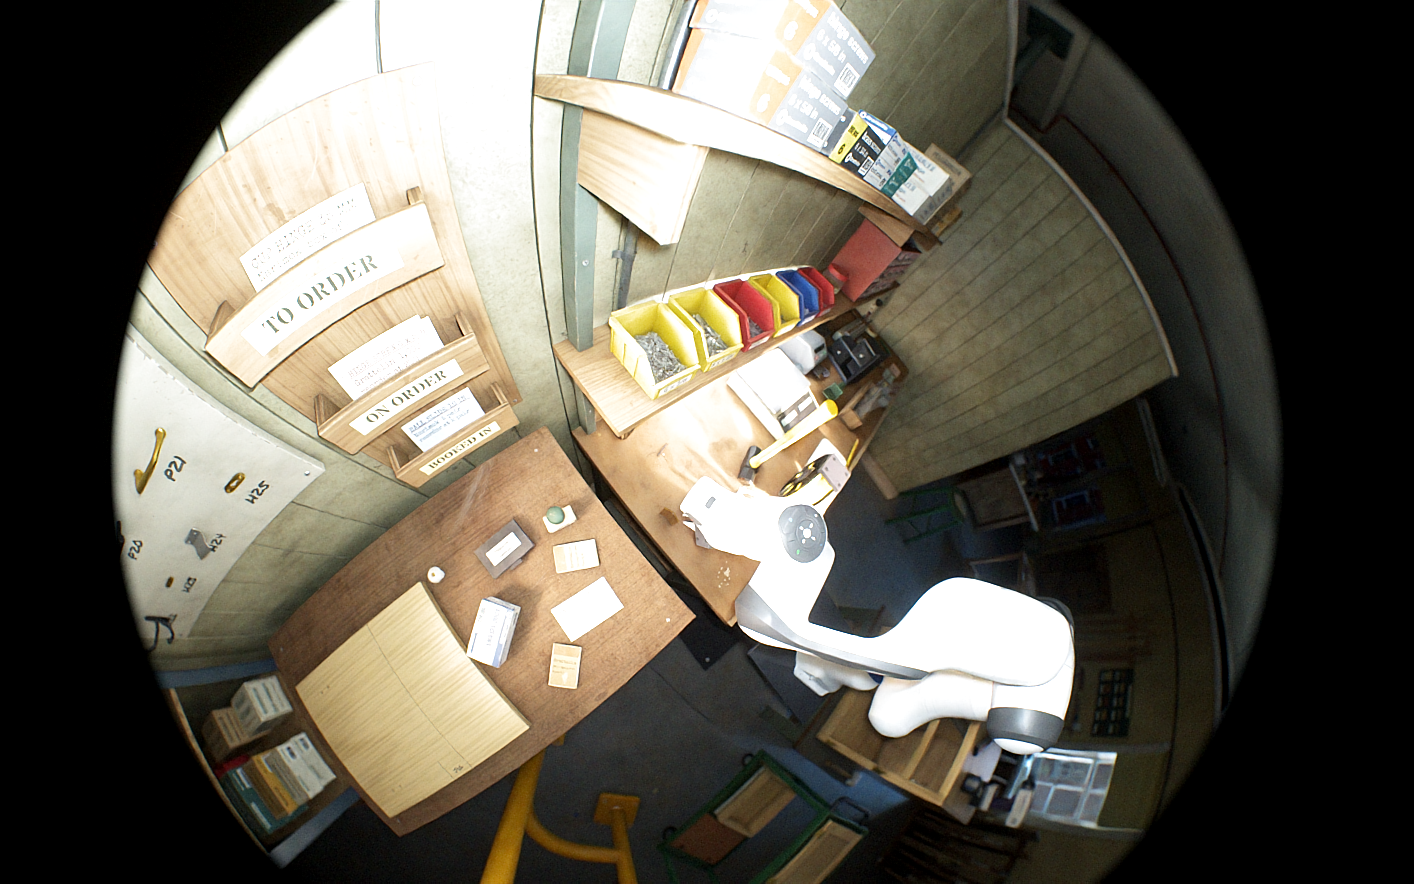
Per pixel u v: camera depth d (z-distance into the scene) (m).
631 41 0.101
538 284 0.327
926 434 1.757
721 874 0.751
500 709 0.344
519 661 0.406
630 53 0.114
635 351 0.372
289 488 0.165
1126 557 1.402
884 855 0.881
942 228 0.815
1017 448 1.246
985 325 1.096
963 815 0.340
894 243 0.645
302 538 0.224
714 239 0.484
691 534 0.714
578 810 0.810
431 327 0.232
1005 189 0.595
